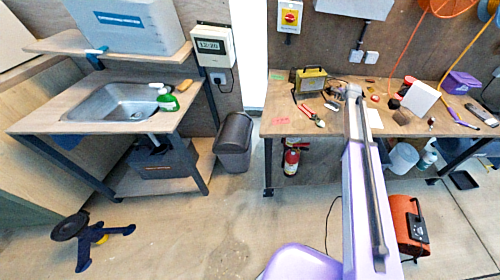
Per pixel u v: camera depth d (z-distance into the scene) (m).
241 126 1.314
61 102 0.846
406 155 1.480
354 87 0.793
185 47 0.959
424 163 1.576
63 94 0.880
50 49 0.769
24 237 1.042
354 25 1.128
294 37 1.129
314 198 1.448
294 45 1.165
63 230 0.884
